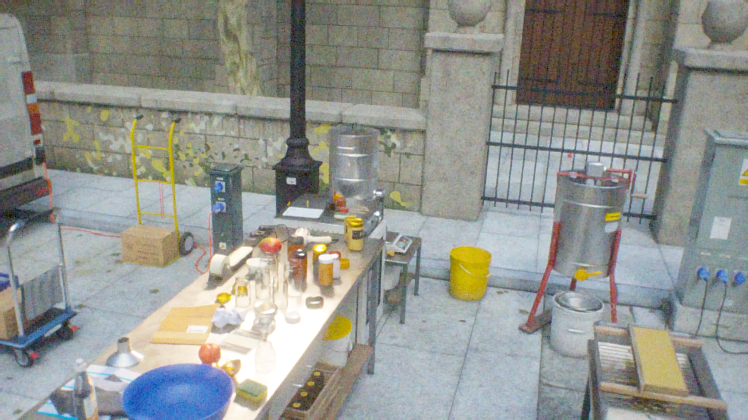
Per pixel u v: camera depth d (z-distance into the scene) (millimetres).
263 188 6797
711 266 4261
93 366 2272
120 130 7034
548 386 3778
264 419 2233
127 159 7128
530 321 4373
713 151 4071
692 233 4360
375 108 6467
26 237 5669
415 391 3681
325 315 2720
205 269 5174
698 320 4367
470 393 3679
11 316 3661
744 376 3925
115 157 7161
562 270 4205
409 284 5056
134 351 2330
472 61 5763
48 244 5536
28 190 5515
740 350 4230
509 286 5040
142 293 4720
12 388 3525
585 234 4056
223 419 2027
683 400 2176
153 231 5245
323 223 3716
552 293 4966
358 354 3662
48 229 5877
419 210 6423
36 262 5165
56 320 3907
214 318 2584
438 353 4087
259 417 2078
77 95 6981
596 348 2524
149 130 6938
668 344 2474
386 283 4535
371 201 4144
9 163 5363
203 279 3008
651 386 2200
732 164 4030
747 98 5268
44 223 6022
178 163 6972
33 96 5513
